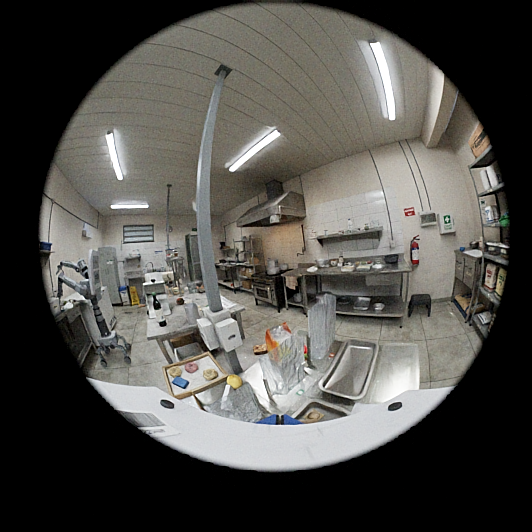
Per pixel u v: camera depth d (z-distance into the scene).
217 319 0.419
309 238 2.883
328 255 2.598
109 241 2.308
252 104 1.025
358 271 1.650
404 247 1.603
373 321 1.514
